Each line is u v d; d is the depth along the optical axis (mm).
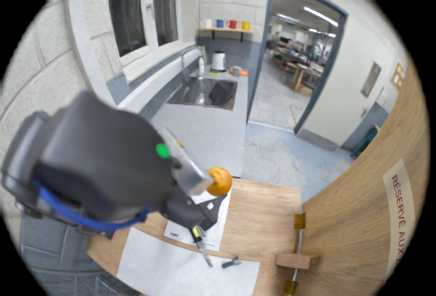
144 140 69
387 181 70
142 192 52
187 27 930
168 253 352
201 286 279
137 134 67
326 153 1715
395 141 57
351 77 788
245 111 823
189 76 1173
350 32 414
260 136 1902
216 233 409
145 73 594
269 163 1618
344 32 477
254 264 327
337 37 627
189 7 744
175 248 366
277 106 2430
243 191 508
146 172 60
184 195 166
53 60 112
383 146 90
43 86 114
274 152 1725
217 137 681
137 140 65
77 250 229
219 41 1157
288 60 4698
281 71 3997
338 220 195
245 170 1560
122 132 58
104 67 332
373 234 64
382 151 93
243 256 352
